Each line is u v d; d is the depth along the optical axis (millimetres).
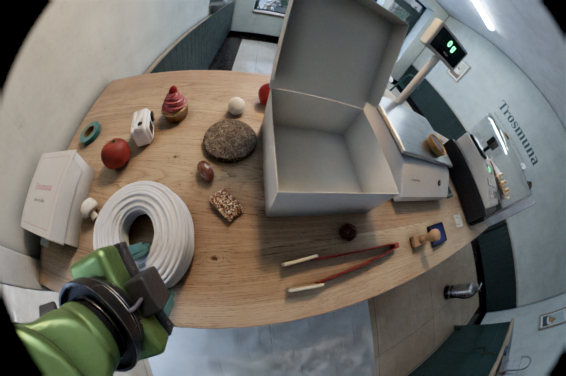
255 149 349
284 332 301
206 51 1399
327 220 331
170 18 495
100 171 213
